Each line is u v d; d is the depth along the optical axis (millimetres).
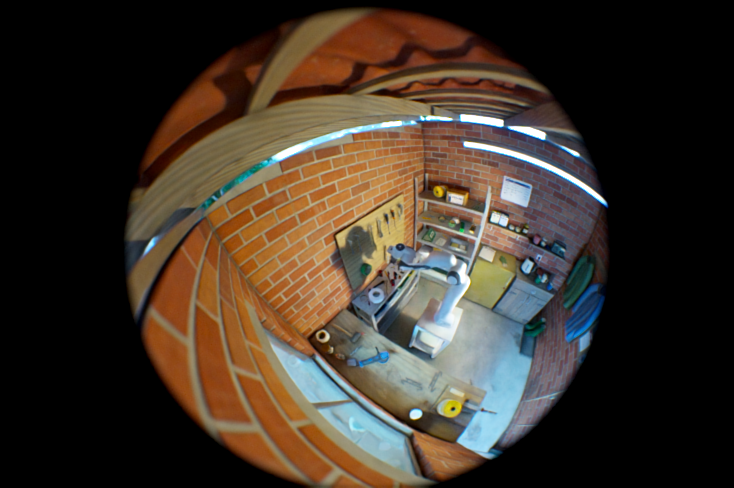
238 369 146
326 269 1189
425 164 1866
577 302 451
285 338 699
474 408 474
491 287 1702
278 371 276
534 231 1176
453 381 770
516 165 1003
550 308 1083
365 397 779
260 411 98
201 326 127
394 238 1799
